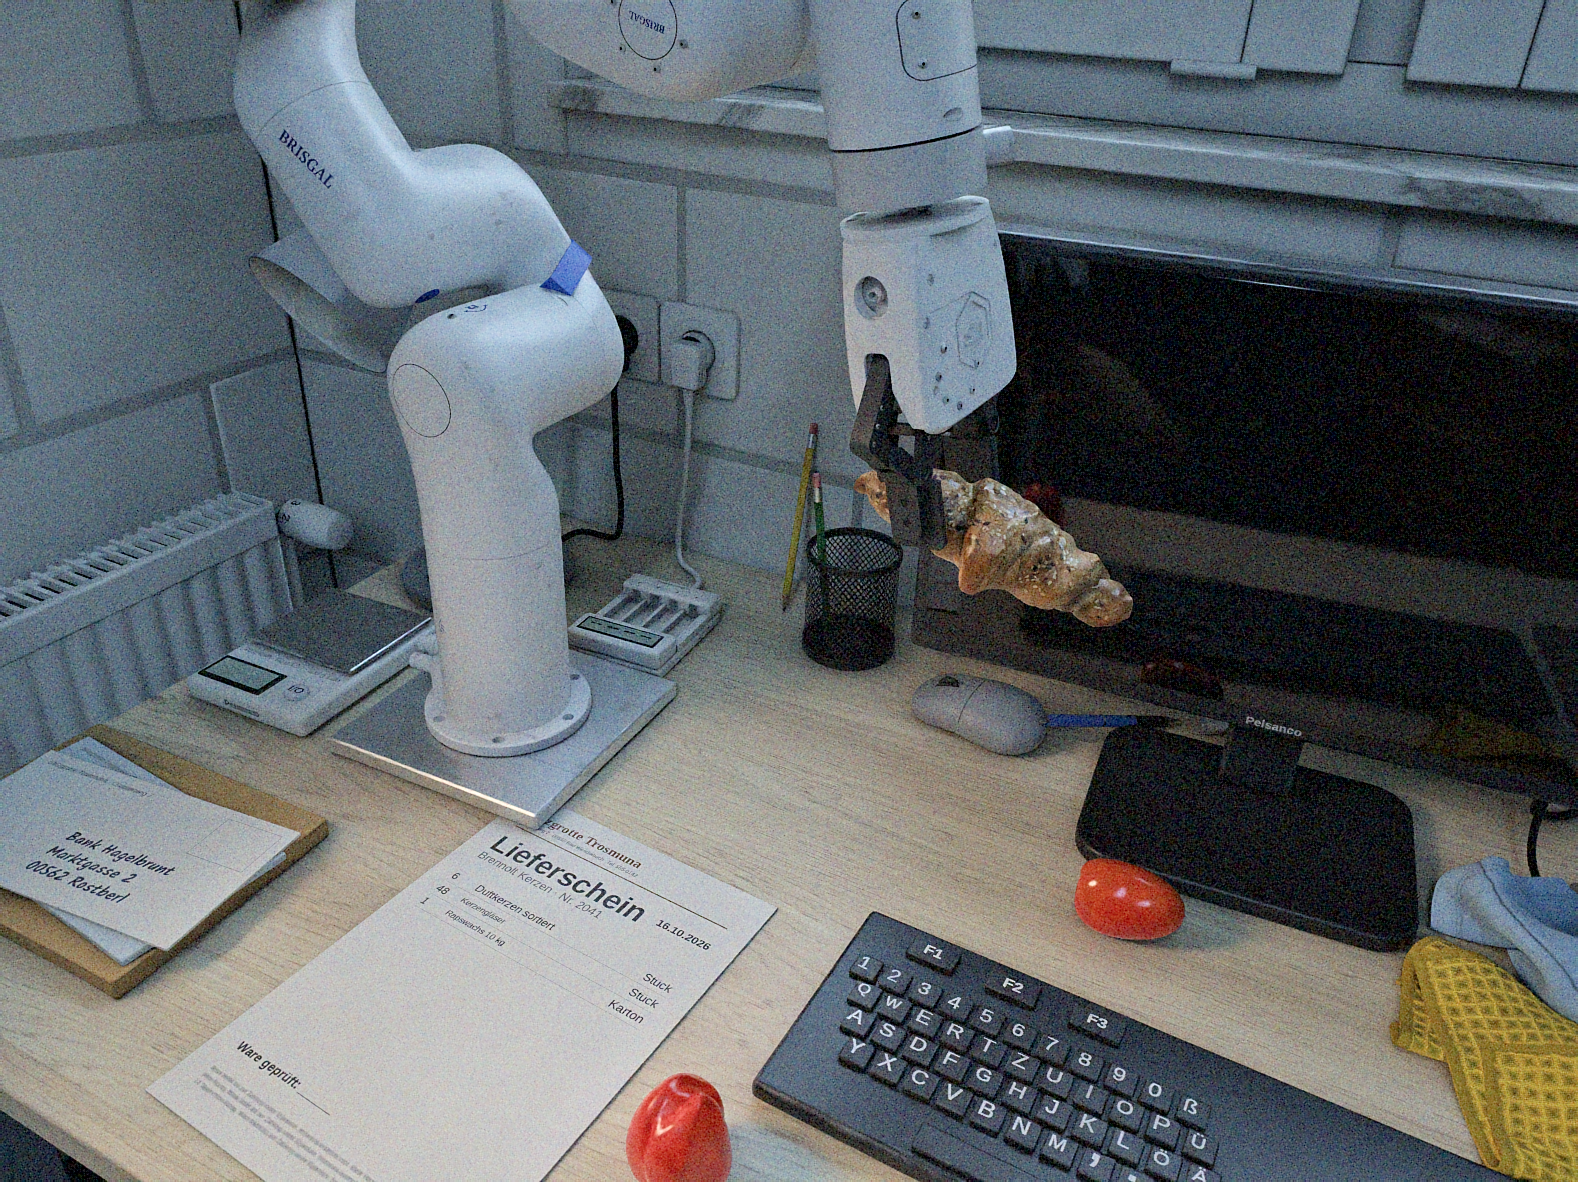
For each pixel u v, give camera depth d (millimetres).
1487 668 722
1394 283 654
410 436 766
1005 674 1012
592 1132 611
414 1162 591
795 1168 598
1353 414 689
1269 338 689
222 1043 648
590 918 741
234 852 751
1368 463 698
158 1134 601
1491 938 743
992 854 810
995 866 800
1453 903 754
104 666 1130
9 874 726
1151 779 868
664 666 983
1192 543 761
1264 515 735
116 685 1147
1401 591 722
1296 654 766
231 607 1246
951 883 784
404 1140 601
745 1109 627
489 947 717
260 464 1345
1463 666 727
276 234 1300
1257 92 867
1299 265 675
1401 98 828
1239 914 769
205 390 1260
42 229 1066
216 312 1247
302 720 881
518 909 745
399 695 922
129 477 1204
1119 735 915
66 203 1079
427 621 996
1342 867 792
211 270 1229
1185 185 848
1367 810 846
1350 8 804
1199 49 855
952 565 838
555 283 808
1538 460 661
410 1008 674
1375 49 823
